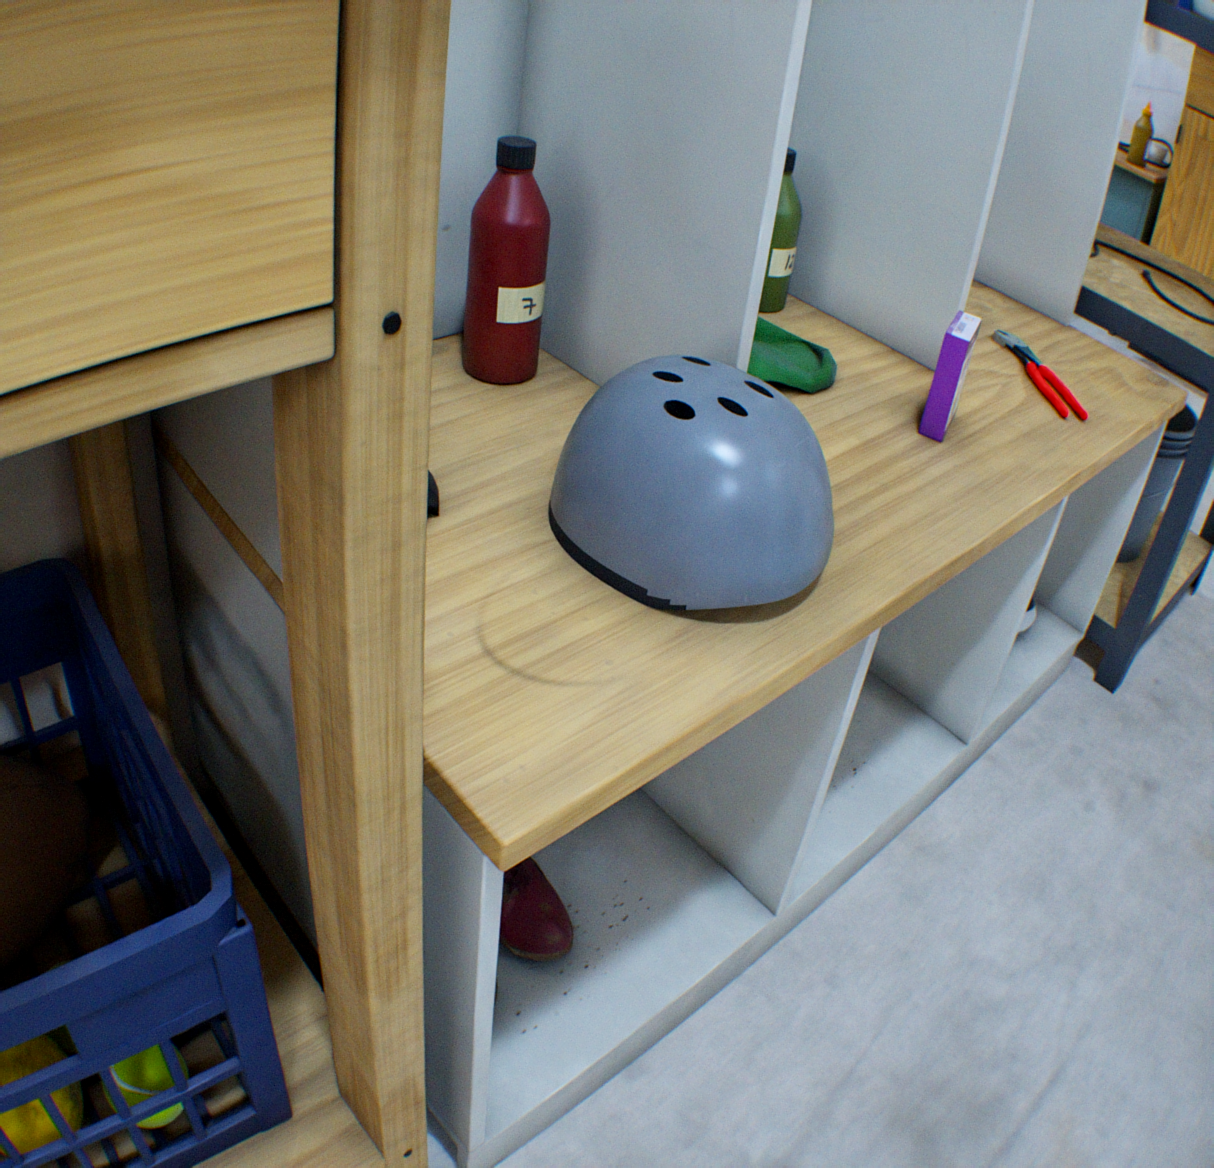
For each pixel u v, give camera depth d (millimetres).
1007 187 1293
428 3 291
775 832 933
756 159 730
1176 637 1563
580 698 617
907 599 759
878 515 828
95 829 836
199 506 769
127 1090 591
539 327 921
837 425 947
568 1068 819
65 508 800
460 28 830
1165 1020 971
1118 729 1362
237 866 834
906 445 935
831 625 704
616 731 599
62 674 869
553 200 917
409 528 395
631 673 641
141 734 607
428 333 356
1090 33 1118
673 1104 879
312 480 385
